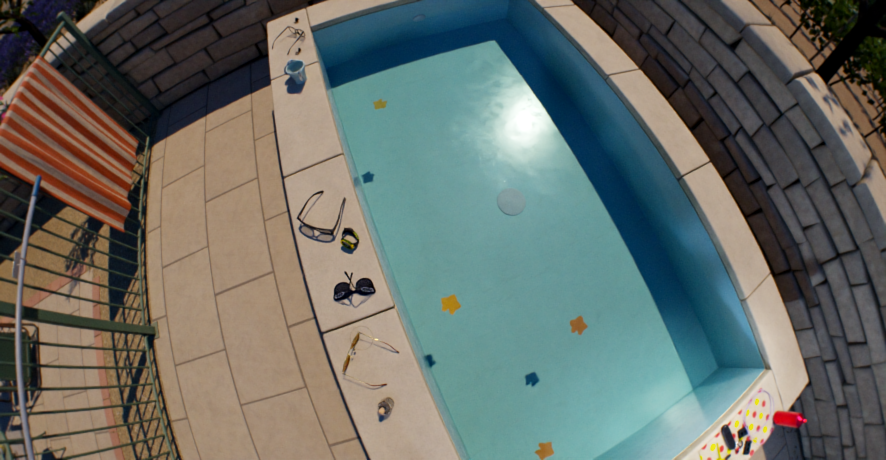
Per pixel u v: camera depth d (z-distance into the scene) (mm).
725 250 962
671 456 751
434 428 779
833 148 728
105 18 1055
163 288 1400
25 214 1579
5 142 538
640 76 1275
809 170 887
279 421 1193
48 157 781
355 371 834
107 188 1212
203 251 1485
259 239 1515
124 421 1087
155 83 1698
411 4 1515
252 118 1814
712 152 1456
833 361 843
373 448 753
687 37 1290
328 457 1144
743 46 1000
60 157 880
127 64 1403
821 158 808
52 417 978
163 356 1260
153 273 1427
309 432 1184
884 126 2034
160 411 1086
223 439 1133
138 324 1191
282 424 1189
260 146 1729
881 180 624
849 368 732
